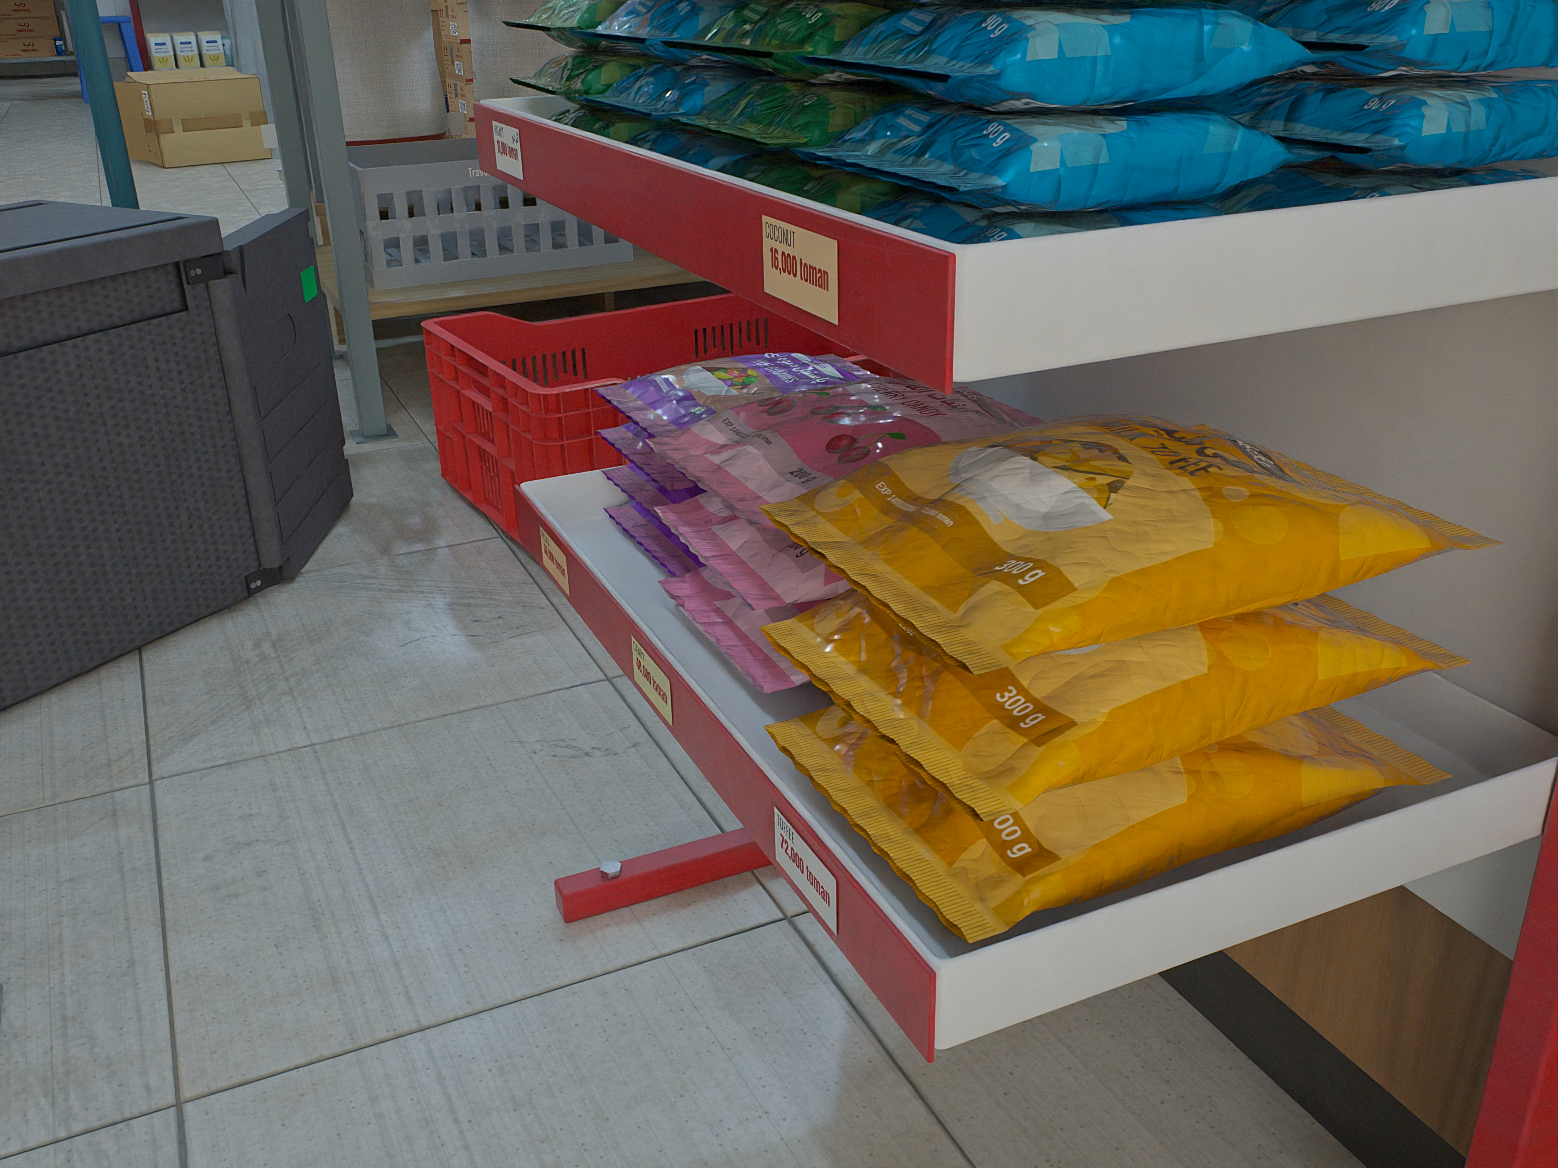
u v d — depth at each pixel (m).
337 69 2.585
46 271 1.228
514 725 1.247
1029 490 0.487
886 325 0.378
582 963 0.948
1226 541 0.461
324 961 0.956
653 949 0.960
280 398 1.520
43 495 1.273
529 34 2.705
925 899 0.484
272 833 1.100
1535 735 0.556
